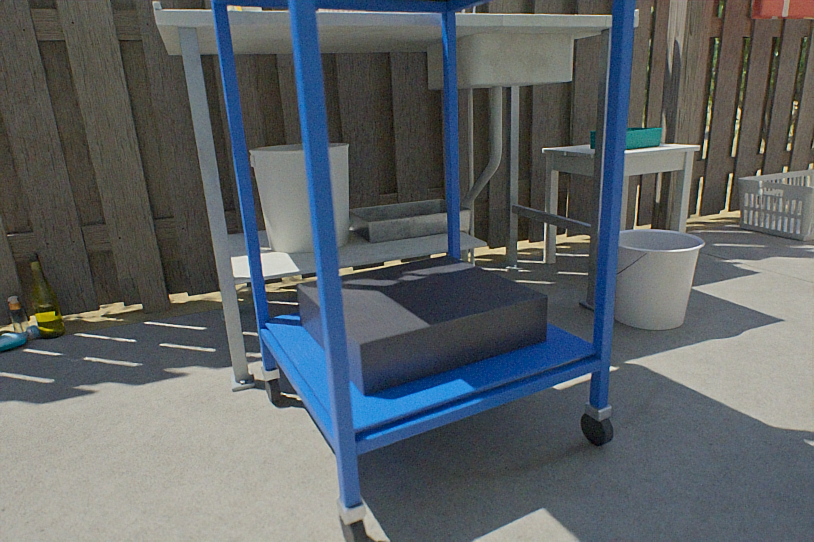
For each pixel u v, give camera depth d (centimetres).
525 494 99.6
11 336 173.4
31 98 171.7
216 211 130.5
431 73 183.8
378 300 109.7
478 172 243.5
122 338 179.5
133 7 180.1
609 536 89.2
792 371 137.9
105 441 122.5
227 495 103.2
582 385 136.2
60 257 186.3
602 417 109.0
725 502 95.3
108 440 122.8
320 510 98.1
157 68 182.2
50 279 187.0
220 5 108.2
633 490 99.3
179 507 100.7
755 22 272.3
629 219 274.9
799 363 141.7
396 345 93.6
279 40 148.1
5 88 168.6
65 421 131.5
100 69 175.8
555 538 89.3
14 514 101.0
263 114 203.7
